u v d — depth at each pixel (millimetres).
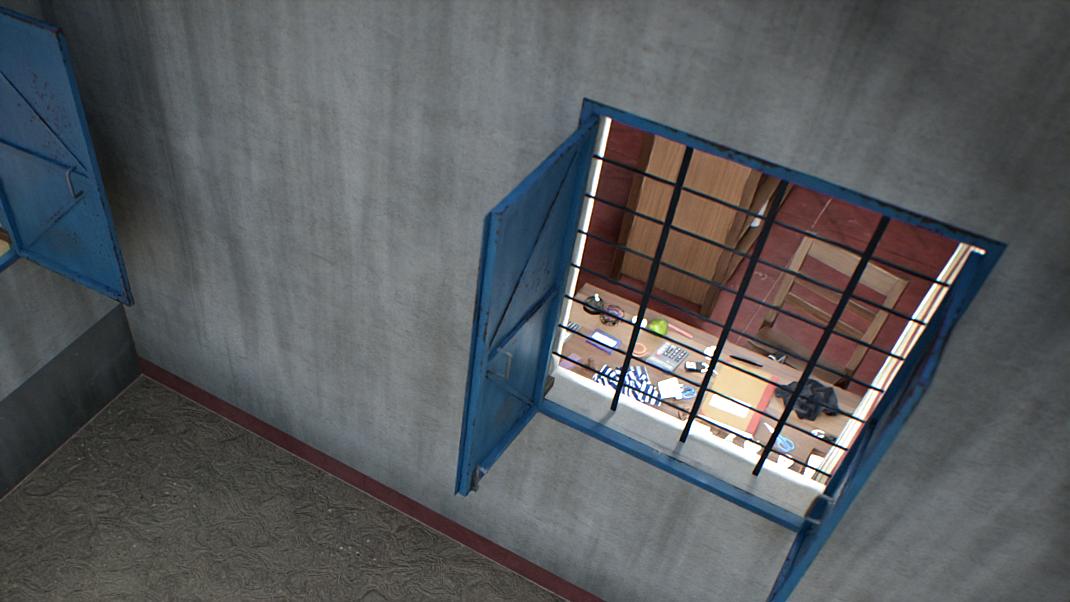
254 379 4115
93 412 4488
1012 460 2357
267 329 3799
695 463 3100
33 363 4005
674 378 3462
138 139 3429
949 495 2532
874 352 4719
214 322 3982
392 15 2482
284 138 3014
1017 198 1944
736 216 4344
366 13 2523
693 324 4837
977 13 1766
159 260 3893
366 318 3402
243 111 3033
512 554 3921
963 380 2285
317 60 2724
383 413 3748
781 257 5129
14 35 2785
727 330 2746
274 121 2987
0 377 3884
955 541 2623
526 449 3403
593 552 3600
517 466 3500
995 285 2089
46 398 4172
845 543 2857
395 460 3930
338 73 2714
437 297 3122
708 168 4271
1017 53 1773
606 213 5346
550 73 2344
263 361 3977
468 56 2440
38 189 3285
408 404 3615
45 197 3296
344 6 2546
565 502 3486
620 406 3242
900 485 2599
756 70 2063
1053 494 2357
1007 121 1860
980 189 1973
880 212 2121
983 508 2500
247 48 2841
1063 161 1852
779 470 3082
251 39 2808
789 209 5362
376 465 4039
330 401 3900
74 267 3520
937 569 2726
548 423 3241
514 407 3014
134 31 3059
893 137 1999
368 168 2901
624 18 2147
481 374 2549
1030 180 1908
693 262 4651
